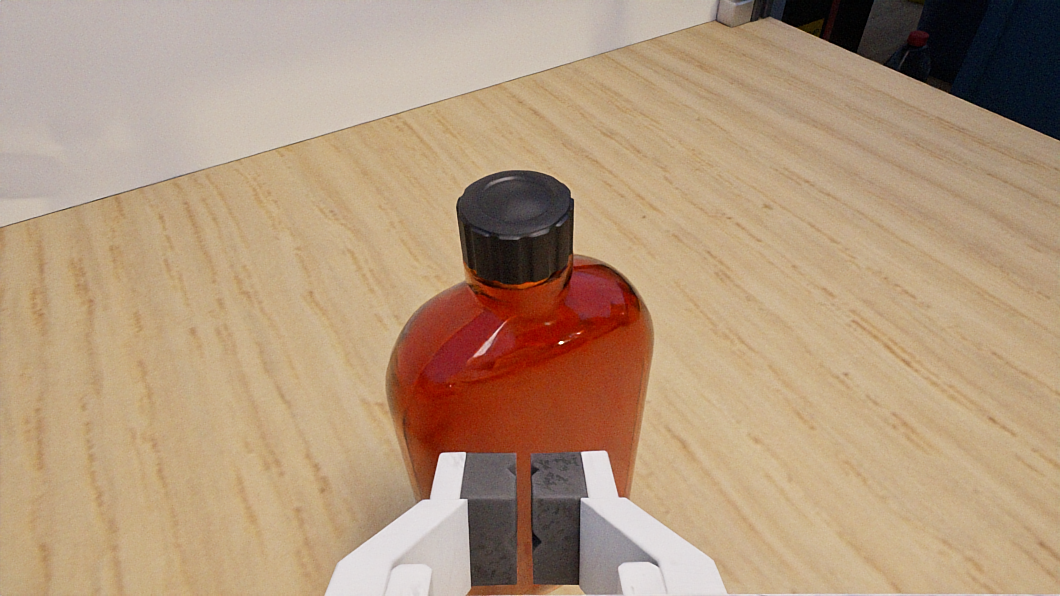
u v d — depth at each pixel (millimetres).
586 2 676
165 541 333
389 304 451
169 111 542
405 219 521
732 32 751
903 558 313
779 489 340
